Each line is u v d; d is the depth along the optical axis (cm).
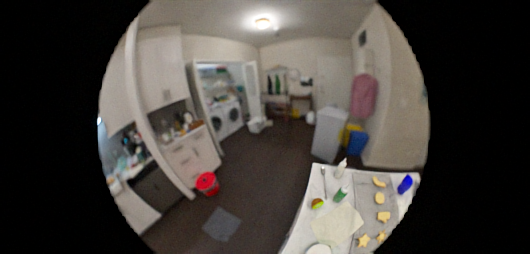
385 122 78.3
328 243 15.1
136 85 51.5
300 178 134.7
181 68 108.8
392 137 74.1
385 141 84.2
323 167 47.4
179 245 36.7
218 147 189.2
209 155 148.1
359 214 19.3
